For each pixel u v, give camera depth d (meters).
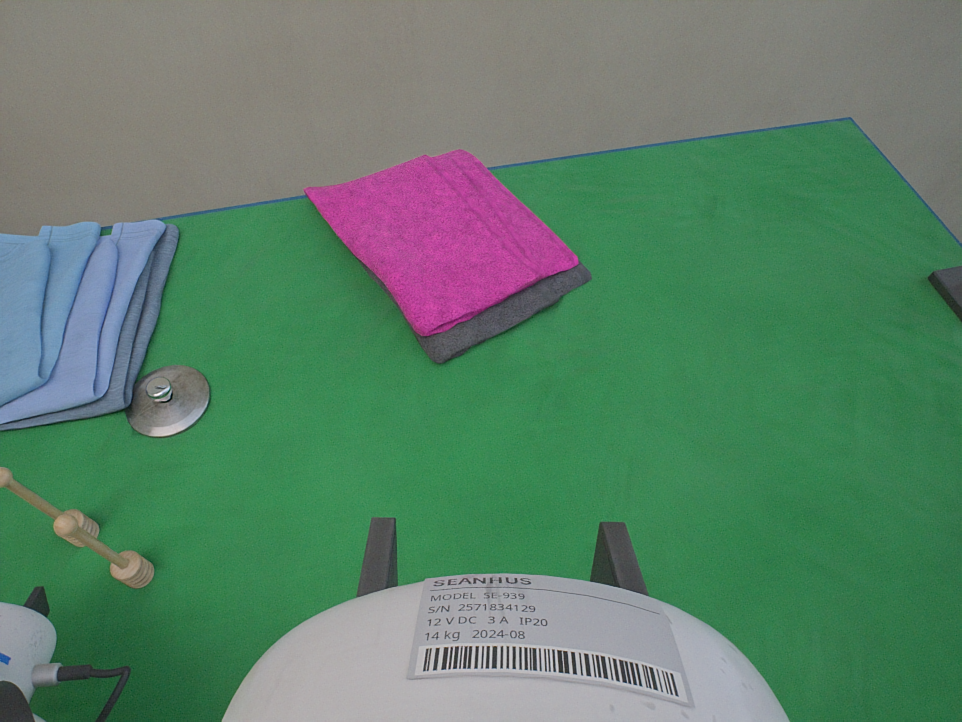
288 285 0.596
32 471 0.488
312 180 0.891
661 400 0.542
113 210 0.855
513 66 0.813
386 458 0.505
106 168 0.800
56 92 0.706
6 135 0.733
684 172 0.700
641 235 0.646
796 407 0.542
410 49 0.763
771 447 0.521
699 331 0.582
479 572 0.459
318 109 0.801
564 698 0.062
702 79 0.895
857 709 0.417
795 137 0.741
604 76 0.856
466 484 0.495
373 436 0.515
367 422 0.521
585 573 0.461
